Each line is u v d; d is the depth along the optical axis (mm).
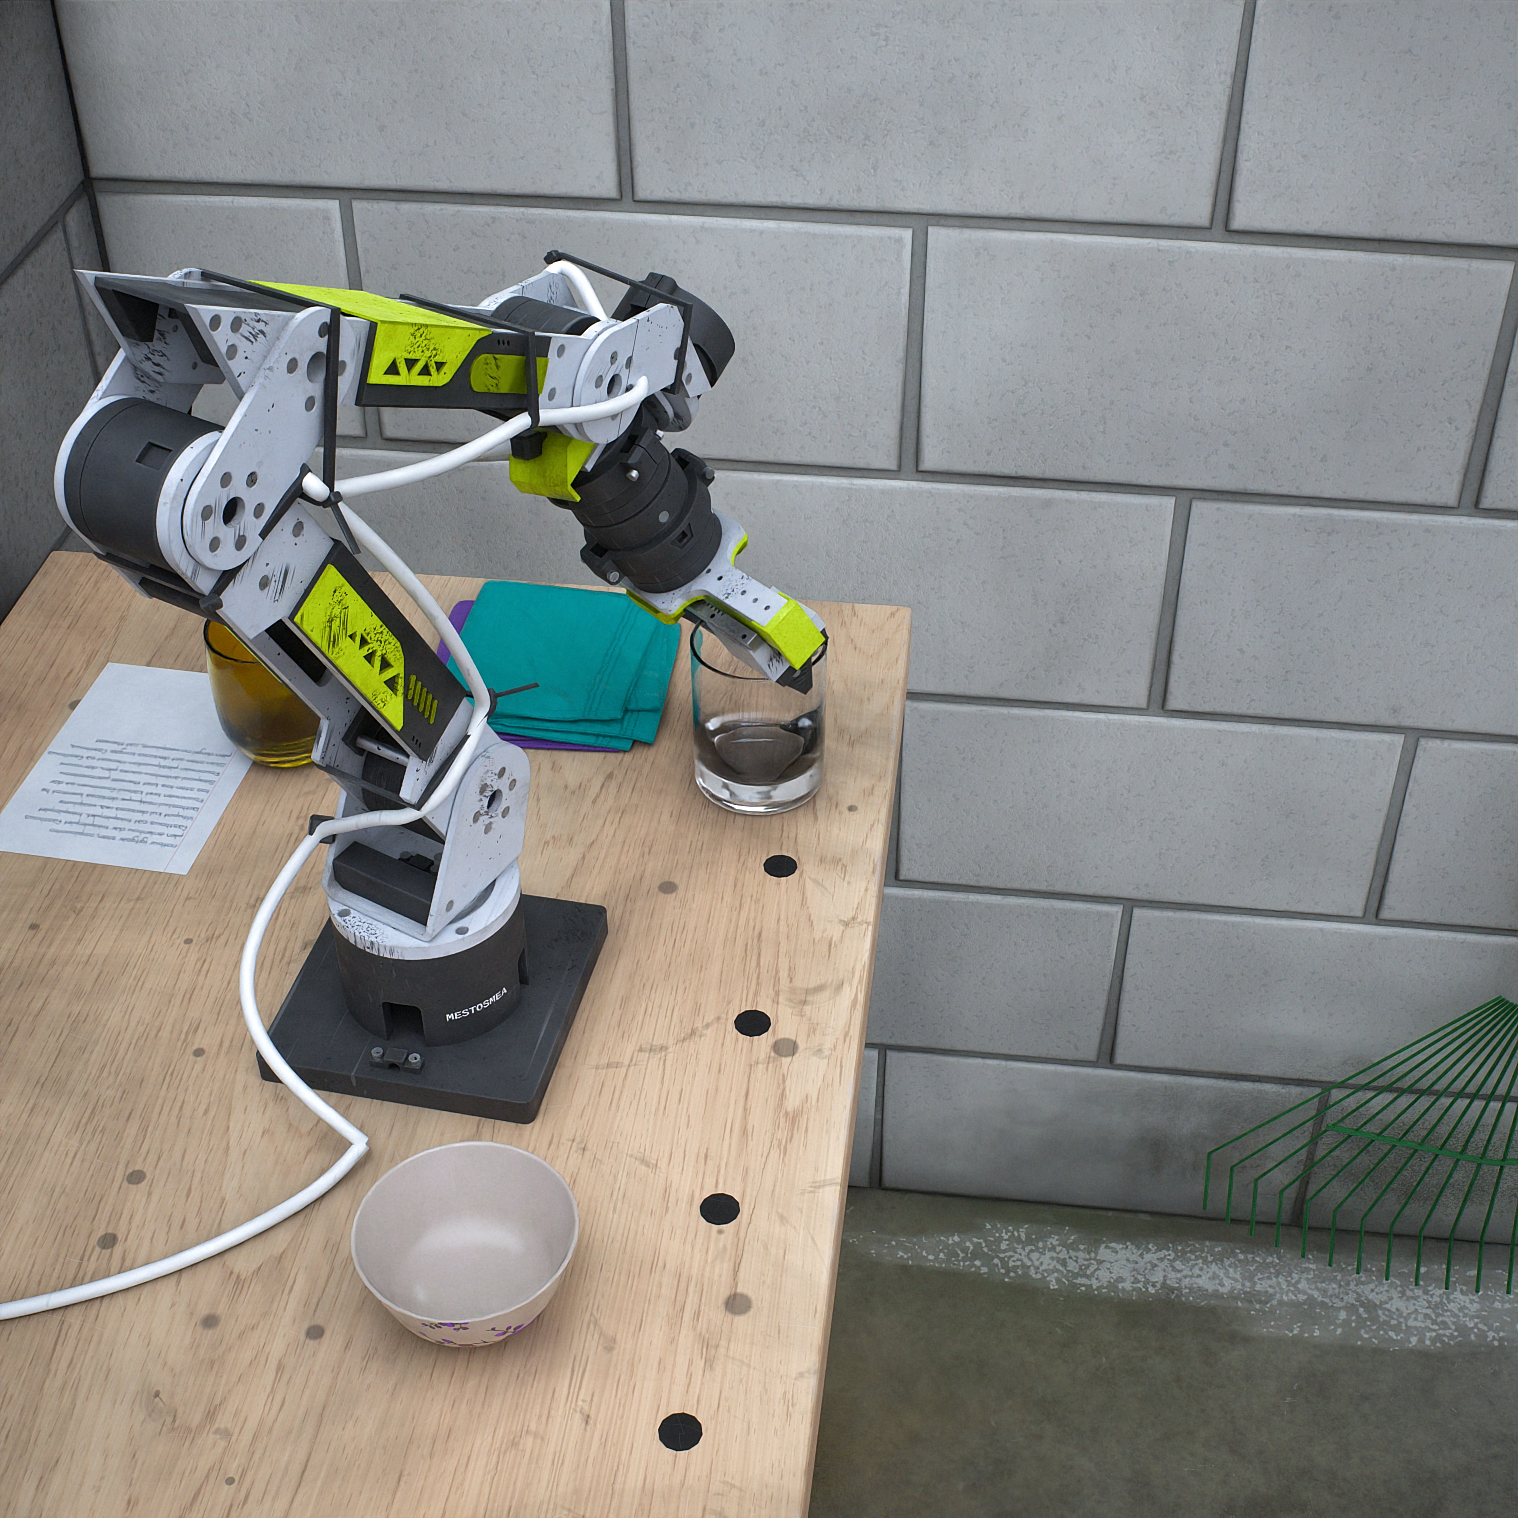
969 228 1445
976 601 1632
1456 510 1534
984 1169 2040
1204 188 1403
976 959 1867
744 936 1123
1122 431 1523
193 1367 913
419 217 1488
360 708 983
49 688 1297
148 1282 949
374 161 1465
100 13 1421
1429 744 1661
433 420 1590
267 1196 987
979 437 1541
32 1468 874
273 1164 1002
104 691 1294
